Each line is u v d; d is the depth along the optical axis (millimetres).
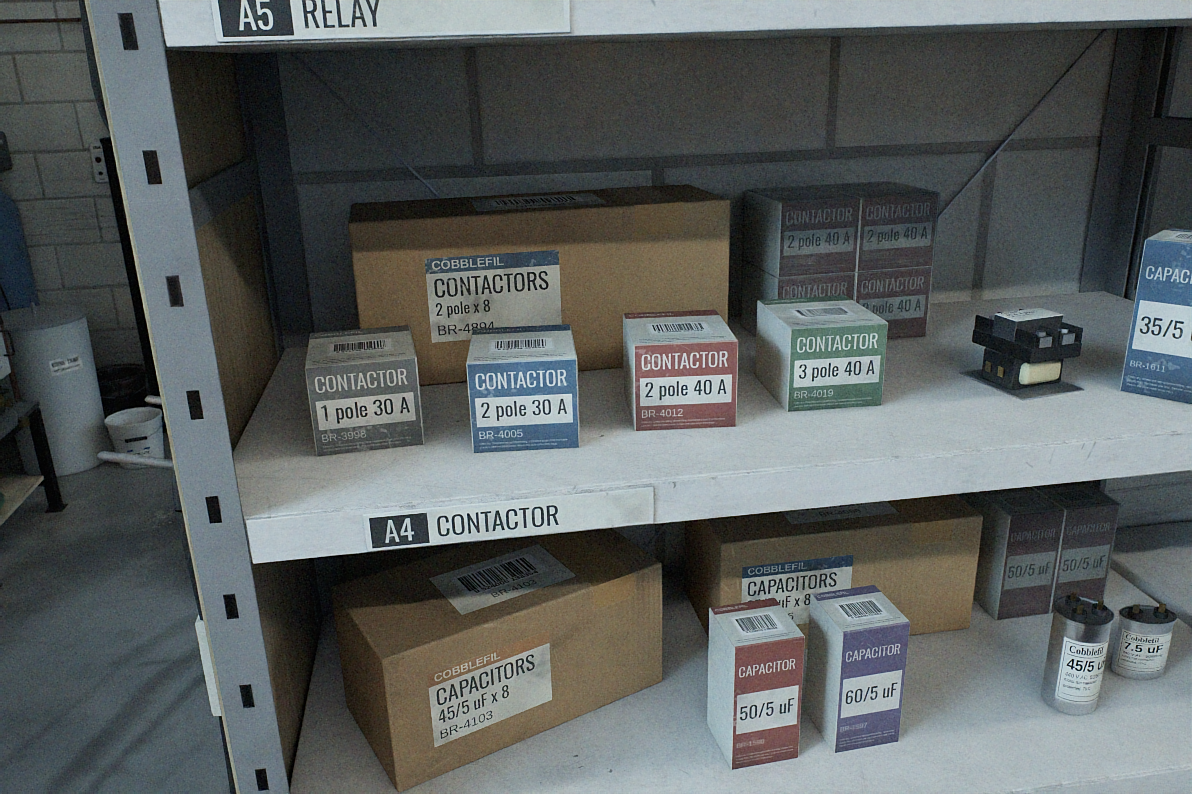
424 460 741
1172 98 1124
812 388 811
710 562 1050
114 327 4365
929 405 822
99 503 3542
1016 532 1069
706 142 1057
